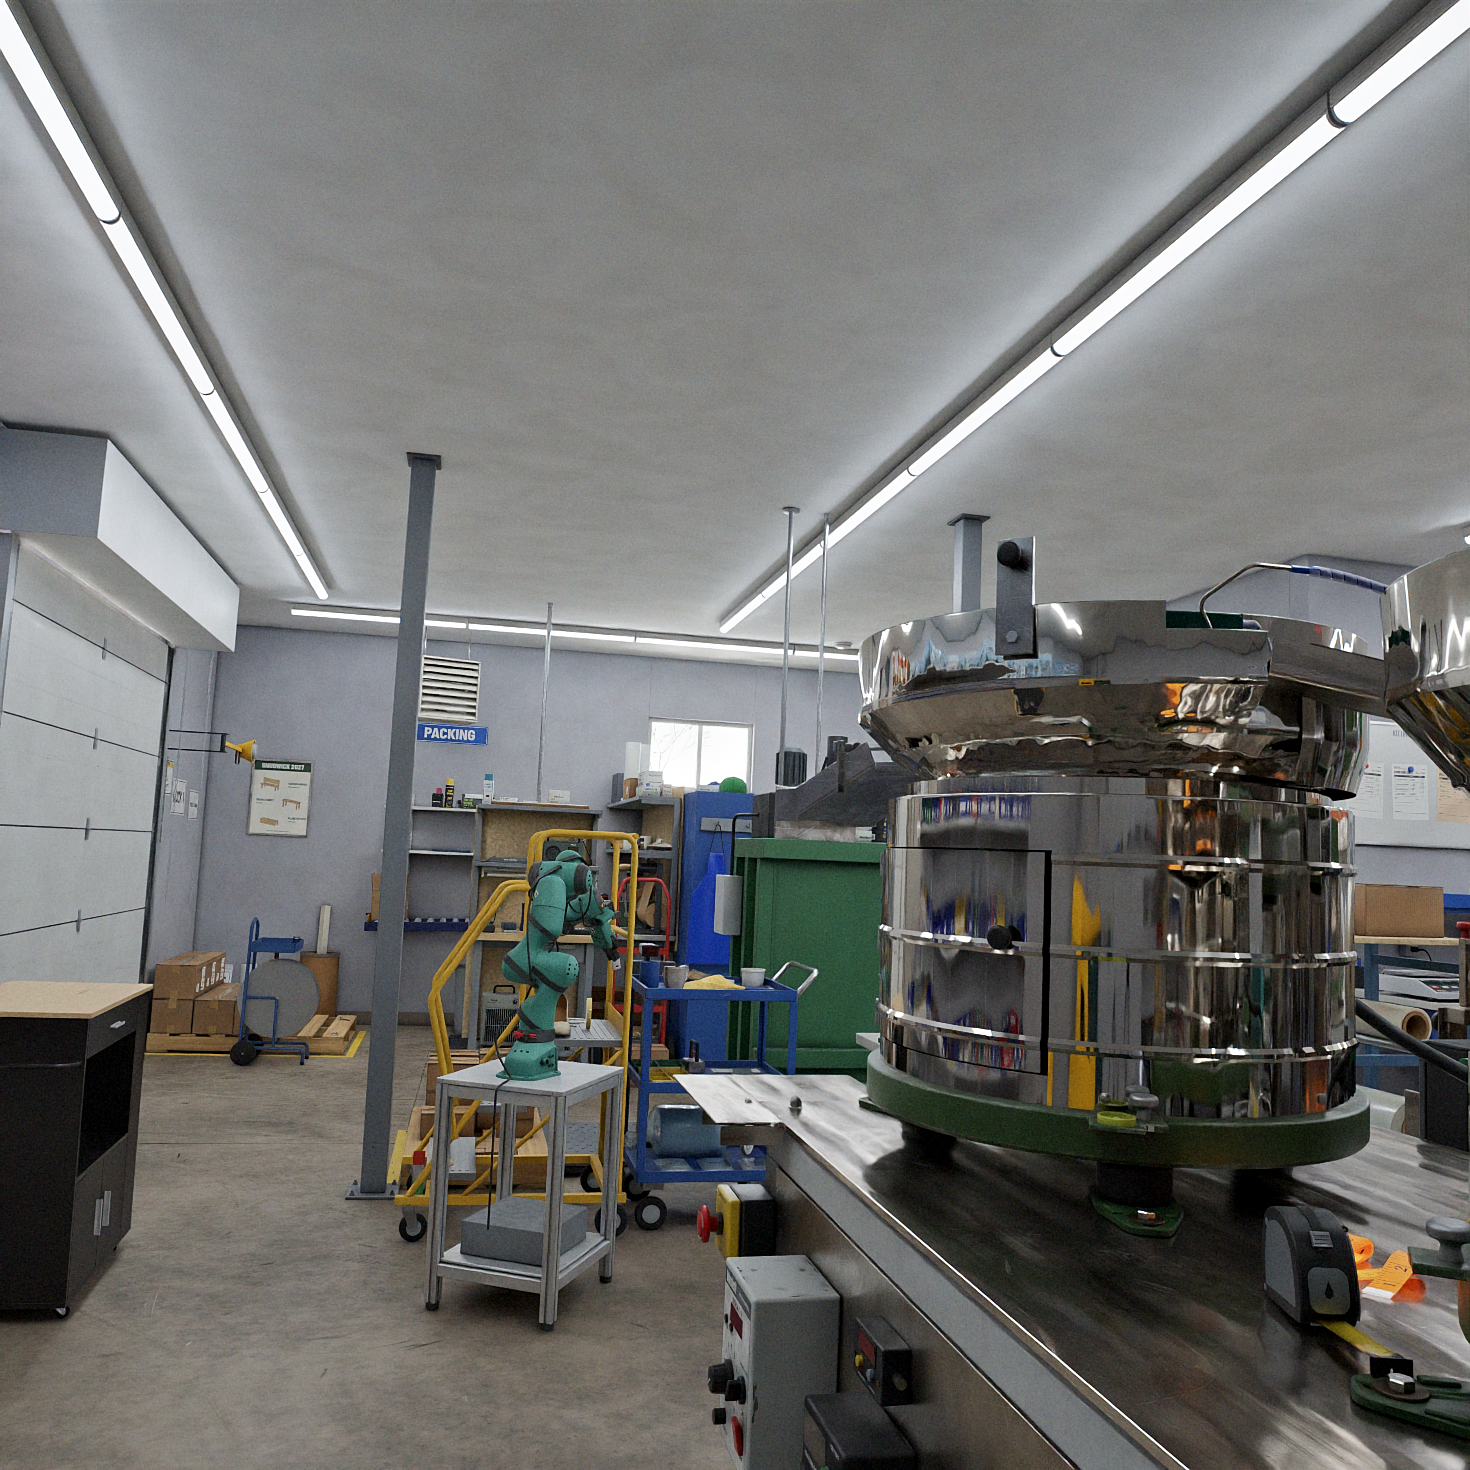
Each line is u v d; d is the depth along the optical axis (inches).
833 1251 44.49
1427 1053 48.72
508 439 188.48
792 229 121.65
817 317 141.34
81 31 94.71
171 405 179.01
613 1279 154.91
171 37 95.22
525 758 379.49
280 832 361.14
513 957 151.29
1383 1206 41.16
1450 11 83.17
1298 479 190.14
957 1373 33.22
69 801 227.48
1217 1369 26.95
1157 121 100.96
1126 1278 32.94
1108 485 197.83
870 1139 48.62
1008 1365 30.29
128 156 112.61
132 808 271.16
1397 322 135.00
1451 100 95.80
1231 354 145.80
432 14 91.67
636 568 270.66
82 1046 134.11
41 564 204.64
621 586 289.64
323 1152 211.09
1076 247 122.48
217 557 276.75
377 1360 126.80
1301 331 138.61
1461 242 117.24
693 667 394.14
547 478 207.59
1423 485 189.84
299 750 364.67
